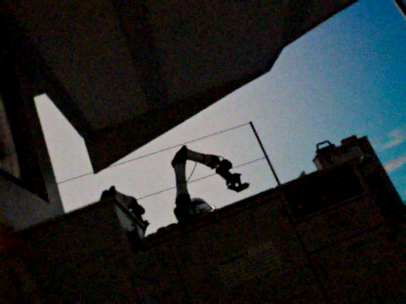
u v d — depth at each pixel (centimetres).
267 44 307.4
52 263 125.2
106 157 321.7
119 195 272.1
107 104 300.4
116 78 274.8
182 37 260.9
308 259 216.9
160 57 271.7
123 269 124.0
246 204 225.6
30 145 194.3
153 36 249.3
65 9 204.6
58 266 124.9
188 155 246.4
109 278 123.2
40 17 203.4
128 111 321.3
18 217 144.0
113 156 321.8
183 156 241.8
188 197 229.9
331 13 300.0
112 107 306.9
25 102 205.0
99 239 127.2
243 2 251.7
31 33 210.7
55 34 217.6
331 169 230.6
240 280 212.5
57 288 122.8
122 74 273.2
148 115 332.5
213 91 337.8
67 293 122.2
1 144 166.7
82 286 122.7
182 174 237.7
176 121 329.9
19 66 218.8
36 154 192.7
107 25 226.0
